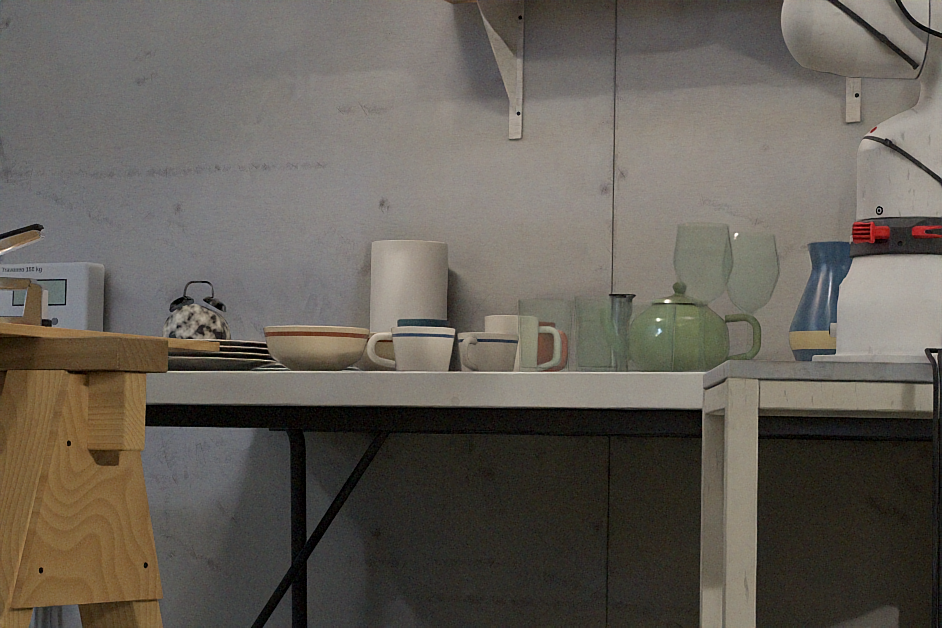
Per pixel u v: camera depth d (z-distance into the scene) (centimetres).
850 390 207.6
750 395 207.8
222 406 326.9
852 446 352.3
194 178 409.5
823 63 225.9
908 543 347.5
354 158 394.9
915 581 346.7
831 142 356.5
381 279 374.3
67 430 267.0
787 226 359.0
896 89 352.4
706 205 365.3
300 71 400.8
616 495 369.4
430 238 387.4
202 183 408.7
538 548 375.1
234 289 404.4
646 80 371.2
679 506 364.4
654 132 370.0
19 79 428.3
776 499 357.3
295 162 400.2
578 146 376.0
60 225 422.2
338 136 396.6
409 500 386.3
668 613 364.2
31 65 427.3
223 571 402.1
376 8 394.6
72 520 267.6
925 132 222.1
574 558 372.1
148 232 413.3
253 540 399.7
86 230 419.5
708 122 365.9
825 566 353.1
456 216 385.4
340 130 396.5
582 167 375.5
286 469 397.5
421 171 388.9
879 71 226.2
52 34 425.5
